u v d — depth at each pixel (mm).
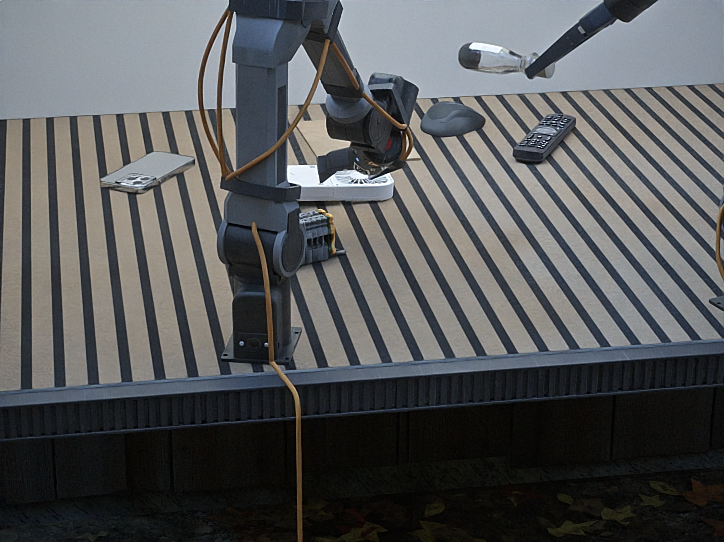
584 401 3361
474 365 2031
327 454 3296
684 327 2119
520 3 2913
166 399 1968
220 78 1969
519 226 2419
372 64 2910
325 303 2182
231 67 2873
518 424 3356
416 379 2013
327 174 2394
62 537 3228
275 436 3282
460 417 3330
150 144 2732
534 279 2251
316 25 1995
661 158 2675
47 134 2775
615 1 2275
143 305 2176
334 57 2074
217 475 3293
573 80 2979
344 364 2026
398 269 2281
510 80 2961
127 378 1992
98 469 3249
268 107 1949
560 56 2330
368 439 3316
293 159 2669
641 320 2137
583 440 3393
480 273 2269
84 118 2849
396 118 2253
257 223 2000
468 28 2914
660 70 2999
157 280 2247
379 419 3304
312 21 1990
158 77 2859
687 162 2658
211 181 2581
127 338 2089
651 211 2471
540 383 2038
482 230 2405
